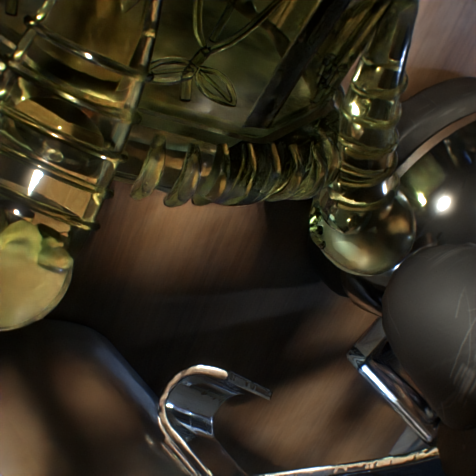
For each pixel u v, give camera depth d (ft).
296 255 0.985
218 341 1.006
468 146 0.871
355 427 1.424
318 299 1.080
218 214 0.855
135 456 0.693
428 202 0.864
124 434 0.710
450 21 0.872
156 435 0.731
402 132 0.880
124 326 0.883
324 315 1.115
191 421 0.768
